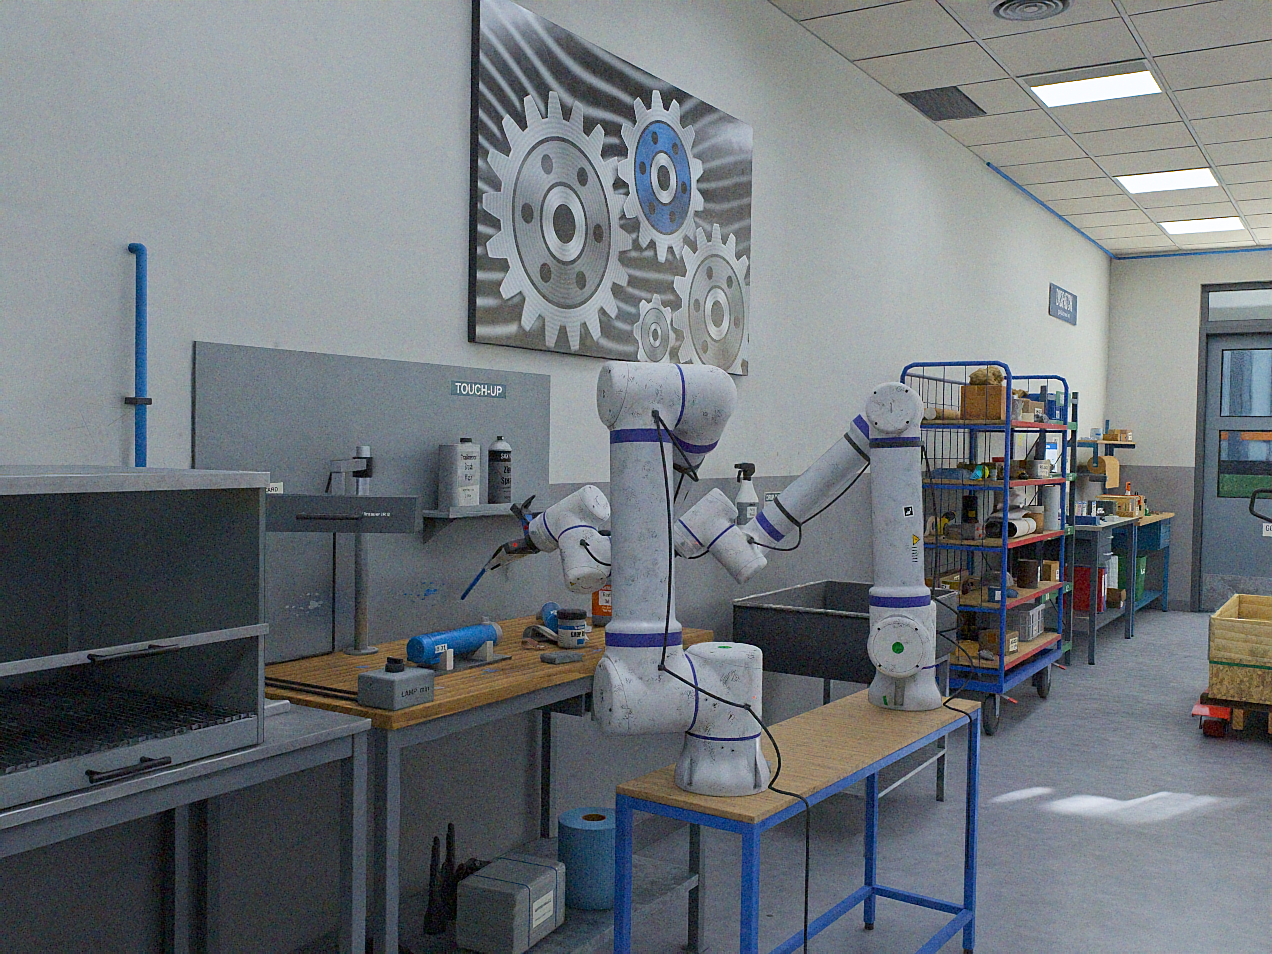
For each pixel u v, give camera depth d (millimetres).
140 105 2406
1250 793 4960
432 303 3159
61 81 2261
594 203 3734
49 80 2241
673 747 4325
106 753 1766
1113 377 10848
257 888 2722
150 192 2431
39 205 2232
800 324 5147
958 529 6323
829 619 4136
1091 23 4967
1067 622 7835
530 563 3541
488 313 3310
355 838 2194
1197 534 10502
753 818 2260
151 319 2442
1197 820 4585
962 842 4283
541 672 2672
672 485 2424
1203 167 7444
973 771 3304
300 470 2776
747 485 4577
